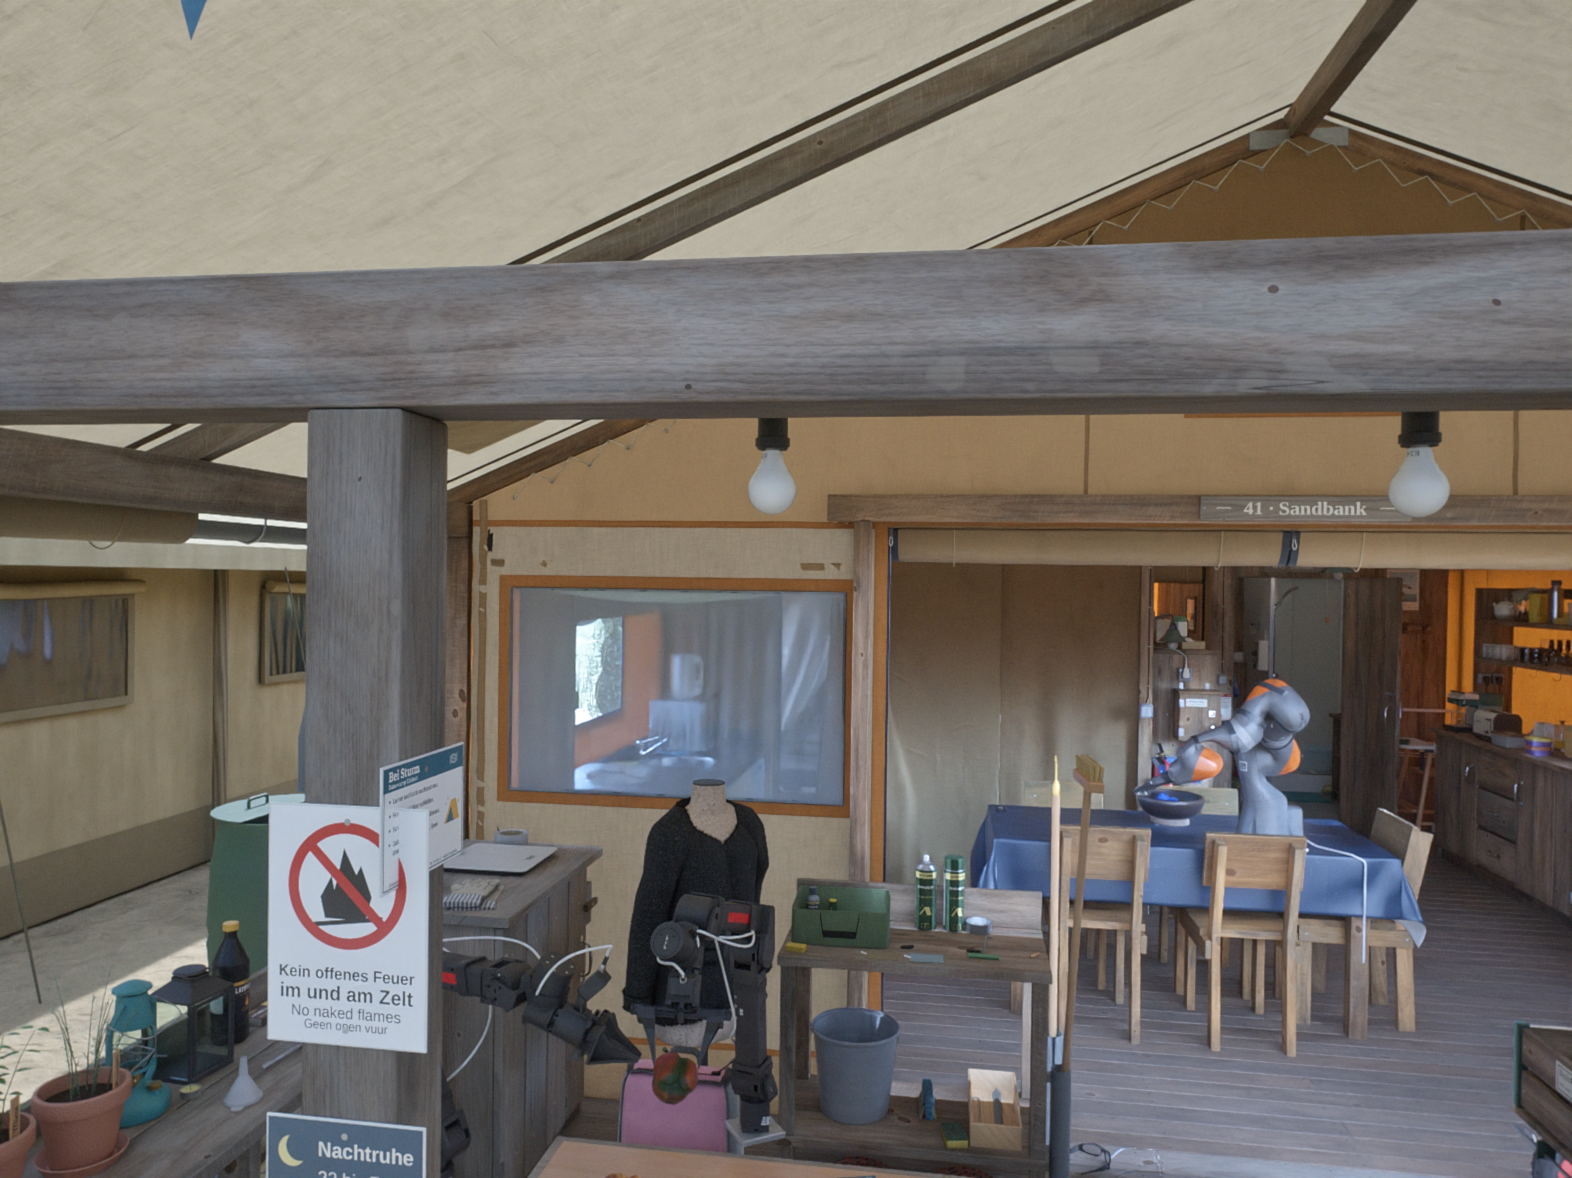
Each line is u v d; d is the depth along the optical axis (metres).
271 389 0.938
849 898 3.519
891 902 3.529
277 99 1.561
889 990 4.869
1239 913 4.583
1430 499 0.877
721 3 1.751
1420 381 0.793
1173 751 6.099
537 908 3.221
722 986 2.922
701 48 1.847
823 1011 3.689
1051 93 2.626
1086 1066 4.129
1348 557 3.447
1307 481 3.418
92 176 1.572
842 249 3.108
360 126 1.699
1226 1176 3.370
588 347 0.893
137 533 2.471
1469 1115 3.785
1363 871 4.316
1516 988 5.004
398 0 1.464
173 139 1.560
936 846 6.200
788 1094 3.191
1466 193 3.346
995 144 2.790
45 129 1.445
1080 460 3.539
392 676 0.923
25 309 0.976
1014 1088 3.370
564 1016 1.751
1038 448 3.555
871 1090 3.256
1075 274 0.830
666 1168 2.003
